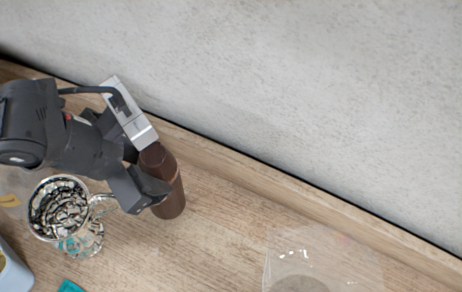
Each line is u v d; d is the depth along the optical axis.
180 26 0.486
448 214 0.565
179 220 0.714
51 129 0.415
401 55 0.376
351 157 0.568
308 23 0.398
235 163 0.667
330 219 0.681
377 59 0.397
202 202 0.723
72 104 0.741
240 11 0.424
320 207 0.662
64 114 0.437
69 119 0.440
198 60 0.533
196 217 0.715
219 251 0.699
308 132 0.565
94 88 0.430
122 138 0.574
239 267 0.692
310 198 0.653
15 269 0.614
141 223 0.712
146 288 0.681
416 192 0.562
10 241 0.701
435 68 0.367
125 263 0.692
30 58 0.717
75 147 0.448
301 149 0.609
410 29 0.342
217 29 0.465
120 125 0.480
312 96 0.498
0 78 0.776
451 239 0.615
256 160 0.697
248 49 0.474
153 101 0.677
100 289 0.680
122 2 0.483
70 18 0.555
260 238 0.706
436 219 0.592
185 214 0.717
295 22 0.405
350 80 0.443
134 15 0.499
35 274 0.685
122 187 0.508
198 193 0.727
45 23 0.590
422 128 0.450
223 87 0.562
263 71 0.498
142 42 0.546
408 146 0.490
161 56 0.558
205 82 0.570
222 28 0.460
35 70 0.723
